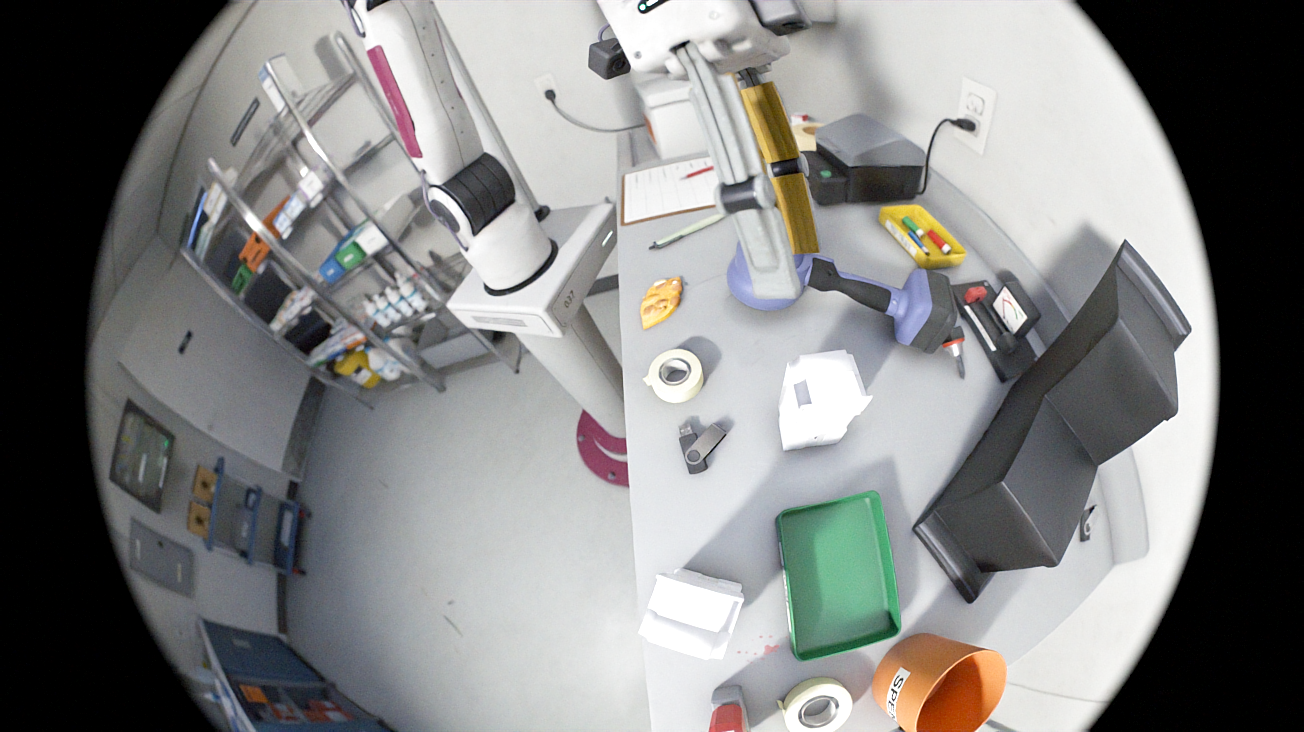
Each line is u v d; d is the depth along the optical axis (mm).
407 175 1032
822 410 210
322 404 2109
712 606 156
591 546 1114
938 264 335
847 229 419
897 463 250
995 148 227
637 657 861
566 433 1392
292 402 1775
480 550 1182
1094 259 128
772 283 167
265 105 403
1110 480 110
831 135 403
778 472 278
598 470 1221
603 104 965
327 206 970
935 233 356
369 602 1100
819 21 391
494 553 1165
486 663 902
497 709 778
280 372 1683
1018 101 139
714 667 200
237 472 1125
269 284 2334
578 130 1044
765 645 202
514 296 536
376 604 1091
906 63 296
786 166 179
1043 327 236
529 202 637
